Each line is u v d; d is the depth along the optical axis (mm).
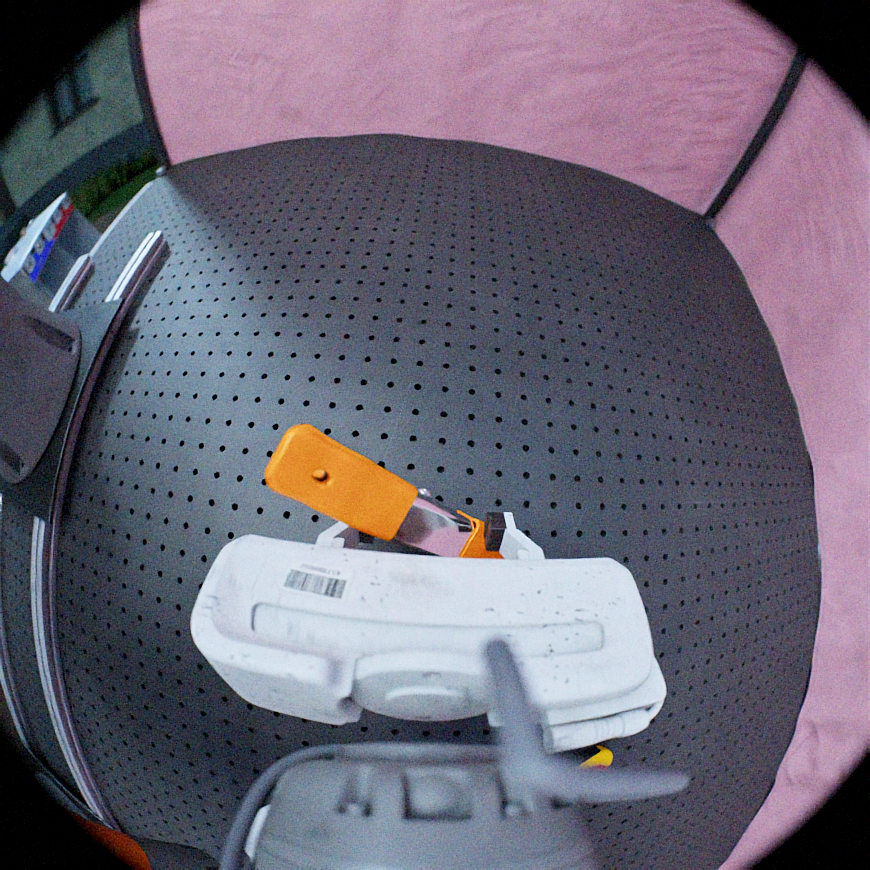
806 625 265
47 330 210
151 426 285
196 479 274
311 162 468
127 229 395
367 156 481
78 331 267
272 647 98
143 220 405
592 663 110
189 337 324
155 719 180
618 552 291
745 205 442
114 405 286
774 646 256
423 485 296
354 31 289
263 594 126
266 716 209
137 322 328
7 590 162
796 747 160
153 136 368
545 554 285
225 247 377
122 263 363
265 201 418
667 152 464
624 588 144
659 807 178
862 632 156
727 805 153
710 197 528
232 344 325
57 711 111
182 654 216
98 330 277
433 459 305
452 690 104
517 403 332
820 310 320
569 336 369
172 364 311
